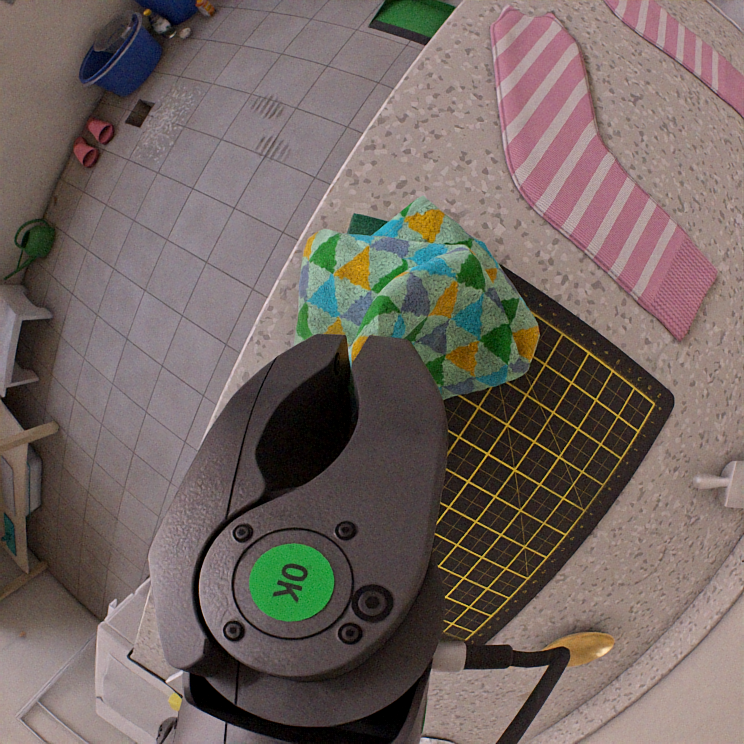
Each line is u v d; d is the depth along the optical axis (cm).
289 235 115.7
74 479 142.7
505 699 30.9
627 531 27.0
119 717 49.9
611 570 27.6
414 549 7.6
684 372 24.8
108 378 131.7
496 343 22.3
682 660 22.8
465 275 20.0
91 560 149.6
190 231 119.7
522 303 23.8
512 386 26.6
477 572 28.8
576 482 26.8
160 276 123.2
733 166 21.1
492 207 25.5
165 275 122.9
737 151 20.7
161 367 127.3
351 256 22.6
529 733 31.5
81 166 123.0
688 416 25.1
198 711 5.6
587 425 26.2
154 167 118.6
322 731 7.6
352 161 26.3
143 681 43.3
